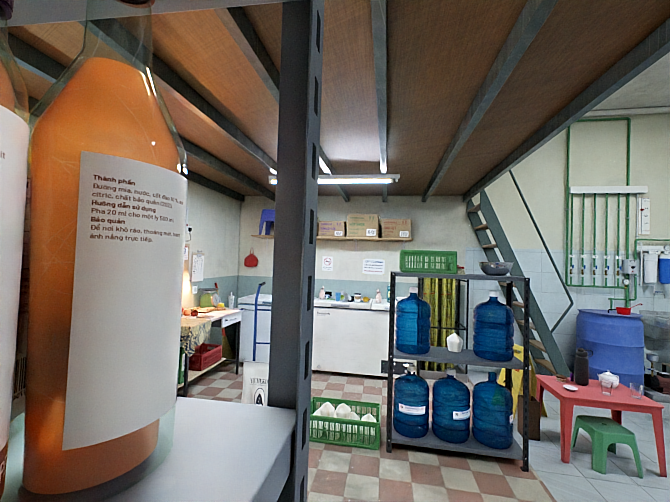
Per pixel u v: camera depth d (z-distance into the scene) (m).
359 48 1.334
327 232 4.061
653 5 1.088
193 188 3.489
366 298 3.760
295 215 0.253
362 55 1.378
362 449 2.265
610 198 3.836
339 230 4.042
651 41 1.207
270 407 0.245
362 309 3.633
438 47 1.313
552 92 1.629
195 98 1.720
